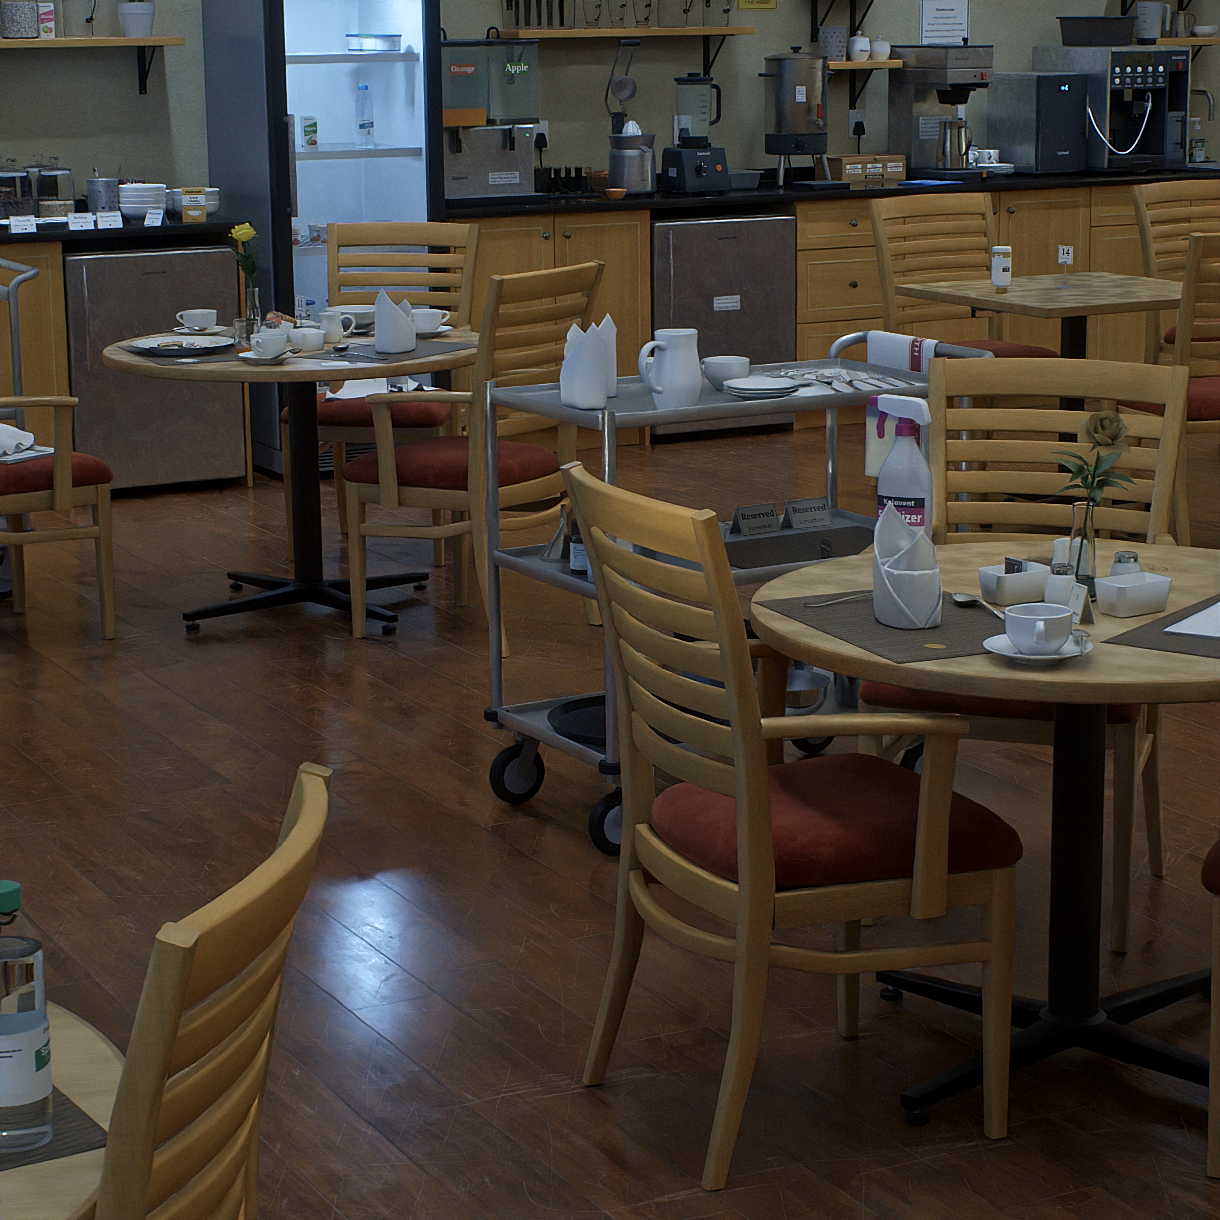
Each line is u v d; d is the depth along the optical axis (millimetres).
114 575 8105
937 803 3862
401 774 5989
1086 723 4213
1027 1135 4060
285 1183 3925
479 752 6156
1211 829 5529
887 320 9249
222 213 9845
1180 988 4516
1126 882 4793
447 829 5589
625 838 4197
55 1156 2232
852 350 10663
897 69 11037
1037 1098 4195
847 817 3963
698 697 3840
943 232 9412
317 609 7621
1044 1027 4302
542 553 5633
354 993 4672
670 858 4022
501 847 5466
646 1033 4477
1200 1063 4180
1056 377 5156
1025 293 8542
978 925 4976
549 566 5570
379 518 8946
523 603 7665
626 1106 4183
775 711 4315
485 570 7021
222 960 2114
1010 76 11188
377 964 4812
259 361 7087
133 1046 2058
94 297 9150
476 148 10023
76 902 5162
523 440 10149
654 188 10314
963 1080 4150
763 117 11008
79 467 7161
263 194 9475
